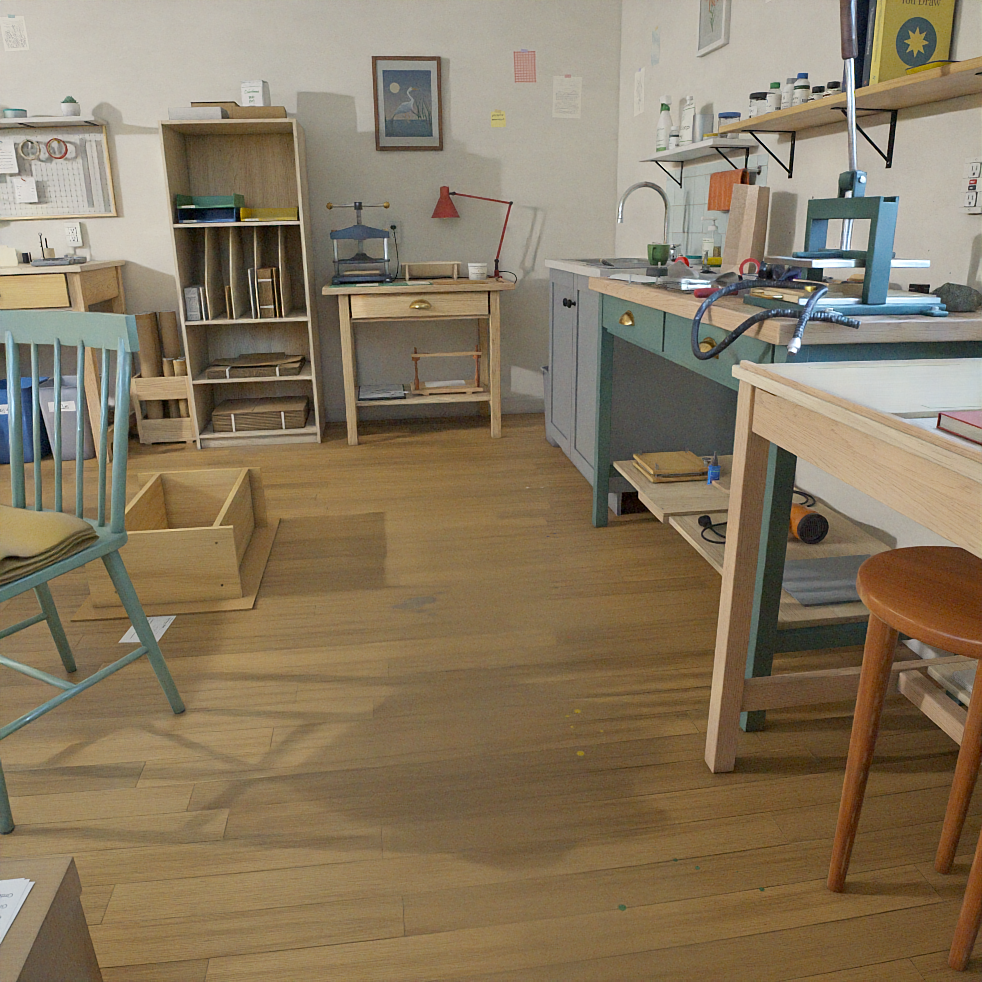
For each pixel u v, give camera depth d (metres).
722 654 1.458
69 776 1.535
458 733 1.671
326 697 1.803
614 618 2.152
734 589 1.403
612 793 1.485
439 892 1.263
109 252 3.921
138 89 3.707
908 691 1.504
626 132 3.964
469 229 4.143
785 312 1.384
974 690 1.168
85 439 3.668
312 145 3.903
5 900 0.922
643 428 2.814
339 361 4.264
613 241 4.270
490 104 3.960
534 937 1.178
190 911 1.225
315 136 3.891
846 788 1.184
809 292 1.476
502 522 2.856
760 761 1.565
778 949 1.146
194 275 3.894
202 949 1.157
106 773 1.545
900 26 1.653
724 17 2.735
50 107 3.673
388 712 1.745
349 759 1.590
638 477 2.557
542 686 1.838
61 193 3.781
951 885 1.248
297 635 2.080
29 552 1.402
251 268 3.715
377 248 4.106
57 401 1.623
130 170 3.816
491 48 3.877
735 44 2.719
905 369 1.204
